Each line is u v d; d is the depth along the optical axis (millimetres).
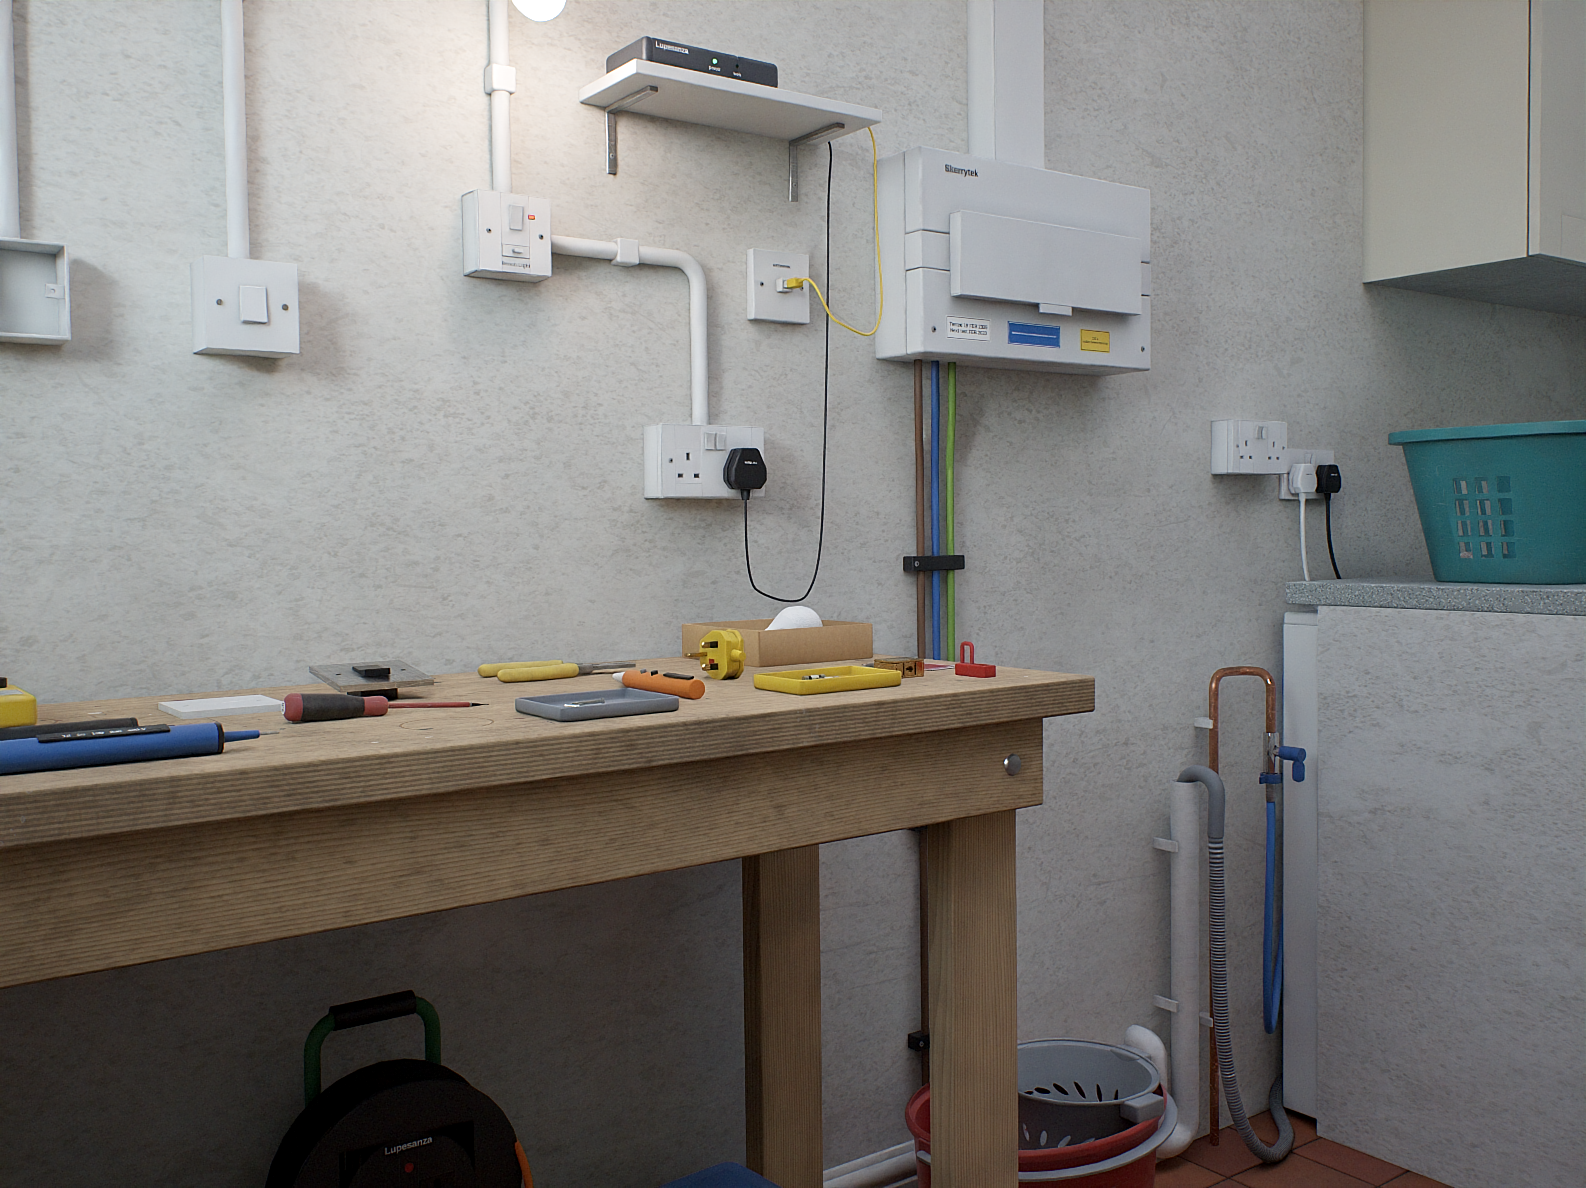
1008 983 1434
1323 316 2467
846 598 1865
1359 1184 2154
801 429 1815
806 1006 1700
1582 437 2074
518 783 1053
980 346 1865
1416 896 2172
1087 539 2132
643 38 1540
